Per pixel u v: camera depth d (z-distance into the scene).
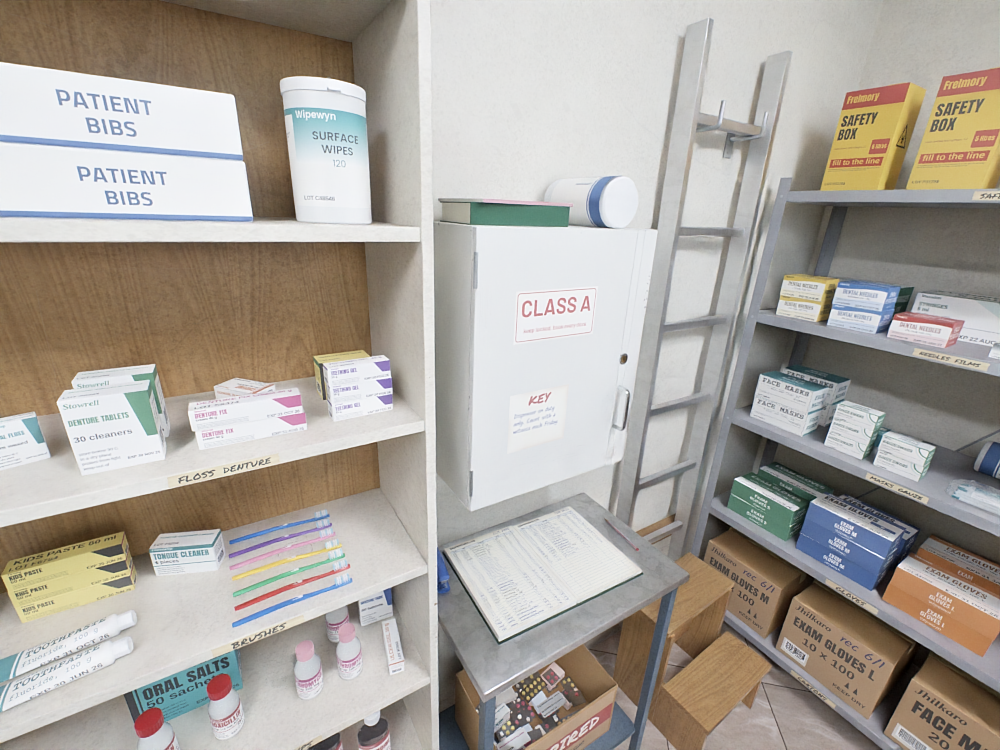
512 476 0.954
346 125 0.578
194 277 0.742
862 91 1.319
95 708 0.859
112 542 0.727
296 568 0.805
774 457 2.068
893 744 1.444
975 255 1.424
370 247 0.837
